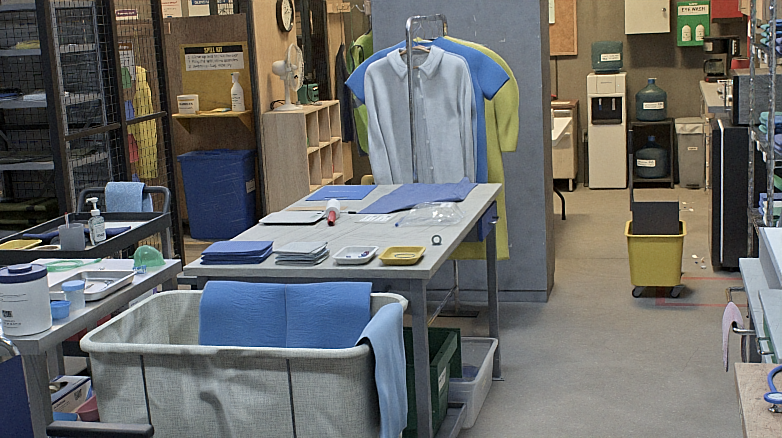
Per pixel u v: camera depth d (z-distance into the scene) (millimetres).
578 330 5413
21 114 6477
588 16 9287
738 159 6194
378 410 2801
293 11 8128
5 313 2779
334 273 3329
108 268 3485
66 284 3005
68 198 5743
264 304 3147
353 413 2665
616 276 6393
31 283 2769
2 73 6541
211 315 3180
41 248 3897
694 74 9175
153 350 2722
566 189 9299
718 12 8933
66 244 3800
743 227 6264
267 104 7716
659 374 4737
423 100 4849
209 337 3197
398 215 4095
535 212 5840
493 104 5197
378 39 5854
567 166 9087
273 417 2700
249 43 7958
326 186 4812
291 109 7676
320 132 8113
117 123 6281
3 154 6371
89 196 6569
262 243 3551
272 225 4033
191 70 8105
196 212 8031
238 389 2706
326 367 2633
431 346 4070
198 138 8207
